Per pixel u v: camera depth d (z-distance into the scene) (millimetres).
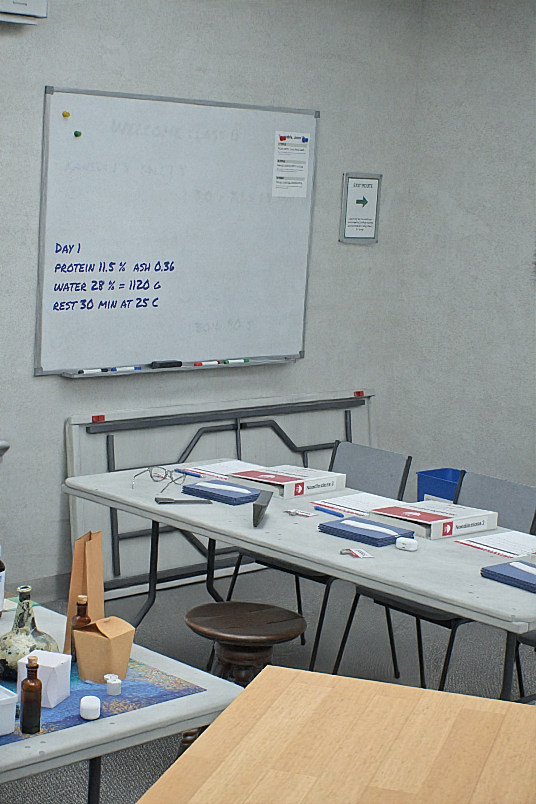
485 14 7068
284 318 6962
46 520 6196
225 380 6780
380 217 7336
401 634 6098
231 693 3130
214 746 2415
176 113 6335
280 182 6814
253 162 6681
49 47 5861
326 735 2490
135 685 3139
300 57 6803
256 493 4891
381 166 7286
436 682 5554
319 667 5640
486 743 2498
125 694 3084
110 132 6111
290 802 2222
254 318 6829
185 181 6425
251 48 6590
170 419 6508
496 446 7187
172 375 6555
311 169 6940
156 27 6210
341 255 7184
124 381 6373
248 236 6727
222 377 6764
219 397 6770
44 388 6089
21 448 6055
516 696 5457
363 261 7298
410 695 2703
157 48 6230
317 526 4606
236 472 5152
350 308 7284
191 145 6418
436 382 7411
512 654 4117
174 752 4758
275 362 6861
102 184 6122
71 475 6176
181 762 2344
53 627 3488
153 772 4595
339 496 5038
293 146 6837
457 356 7311
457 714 2623
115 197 6178
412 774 2352
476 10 7101
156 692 3107
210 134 6483
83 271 6120
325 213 7066
